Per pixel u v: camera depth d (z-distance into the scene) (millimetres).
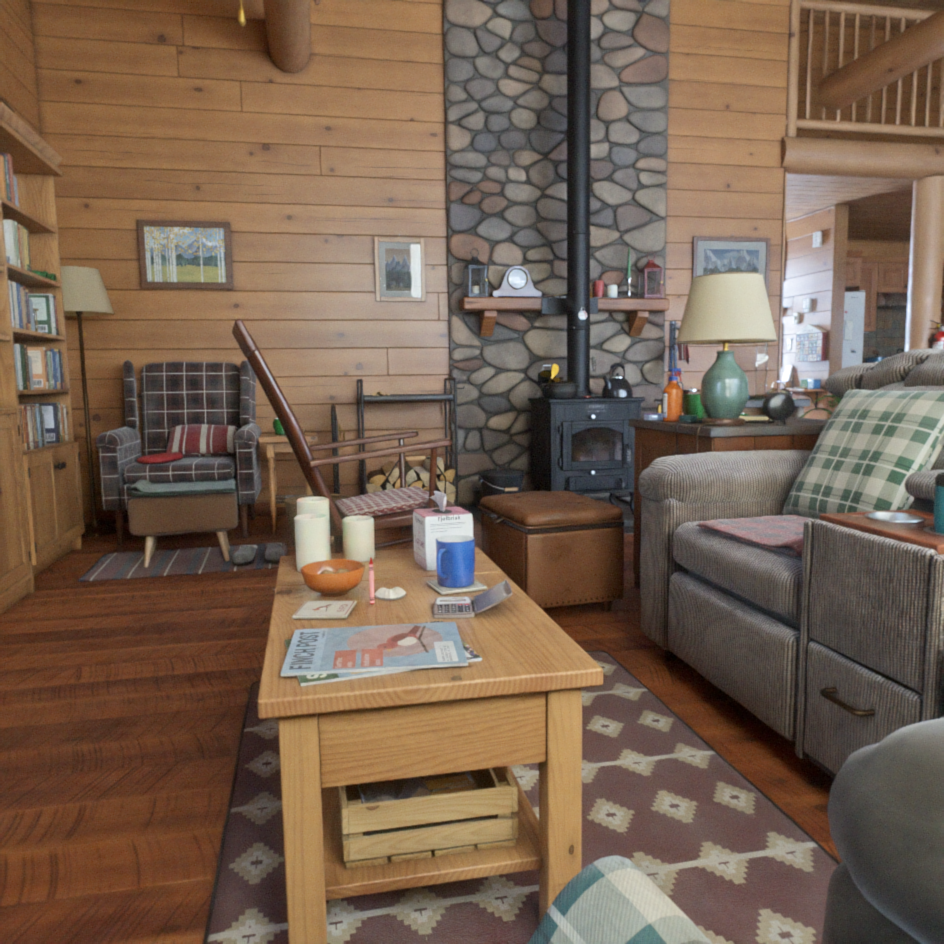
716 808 1622
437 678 1141
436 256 5376
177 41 4888
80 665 2523
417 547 1850
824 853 1468
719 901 1335
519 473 5015
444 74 5236
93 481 4745
